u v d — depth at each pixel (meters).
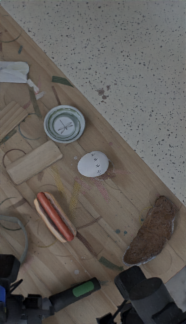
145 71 2.563
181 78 2.562
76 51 2.575
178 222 1.581
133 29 2.621
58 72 1.693
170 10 2.660
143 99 2.524
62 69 2.546
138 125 2.487
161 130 2.486
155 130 2.485
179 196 2.405
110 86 2.534
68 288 1.515
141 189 1.603
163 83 2.551
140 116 2.500
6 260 1.277
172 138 2.478
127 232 1.566
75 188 1.594
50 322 1.488
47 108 1.659
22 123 1.641
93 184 1.600
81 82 2.532
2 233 1.548
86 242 1.552
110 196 1.593
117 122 2.487
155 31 2.624
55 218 1.531
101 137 1.641
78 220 1.569
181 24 2.641
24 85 1.676
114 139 1.641
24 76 1.668
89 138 1.638
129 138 2.468
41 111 1.655
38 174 1.600
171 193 1.604
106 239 1.557
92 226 1.566
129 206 1.587
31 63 1.697
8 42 1.713
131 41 2.603
